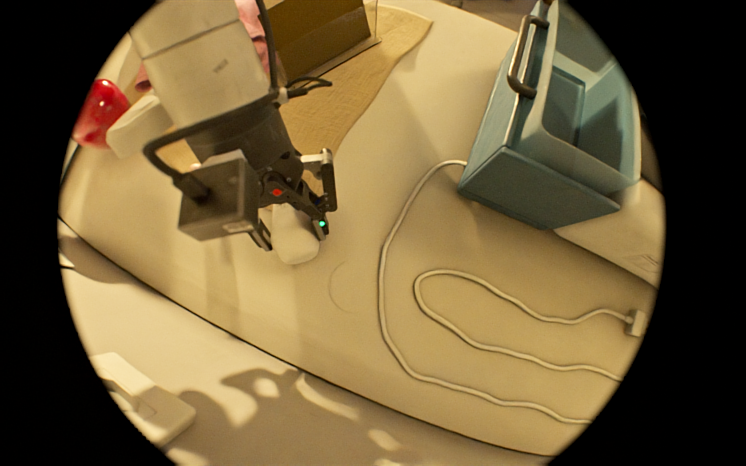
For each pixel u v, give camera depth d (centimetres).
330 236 33.7
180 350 22.6
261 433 17.2
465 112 37.3
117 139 14.6
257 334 31.4
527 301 32.2
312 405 24.1
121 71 39.2
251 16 37.5
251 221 15.2
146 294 30.1
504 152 22.1
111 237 33.5
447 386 29.8
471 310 32.1
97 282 25.3
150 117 15.9
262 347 31.1
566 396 29.8
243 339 31.3
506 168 23.9
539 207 27.6
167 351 21.3
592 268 33.0
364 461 18.7
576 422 28.4
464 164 33.6
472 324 31.7
